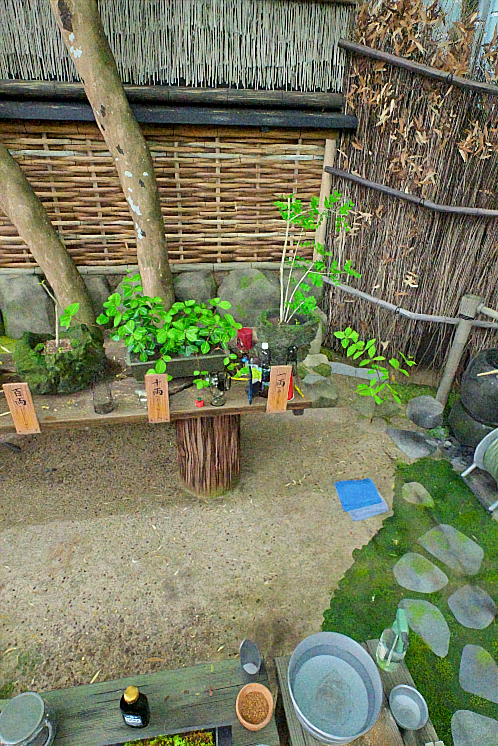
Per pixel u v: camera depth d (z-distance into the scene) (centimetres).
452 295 294.5
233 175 277.8
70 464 249.5
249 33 245.1
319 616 179.2
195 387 198.5
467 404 263.2
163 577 191.8
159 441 261.6
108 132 224.4
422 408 290.5
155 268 263.9
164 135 258.5
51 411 179.9
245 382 203.4
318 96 259.6
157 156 268.6
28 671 159.1
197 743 95.5
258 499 231.5
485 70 227.0
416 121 249.4
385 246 291.8
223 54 248.1
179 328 189.9
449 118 242.0
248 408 187.9
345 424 289.4
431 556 204.9
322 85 264.9
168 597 183.8
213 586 189.0
